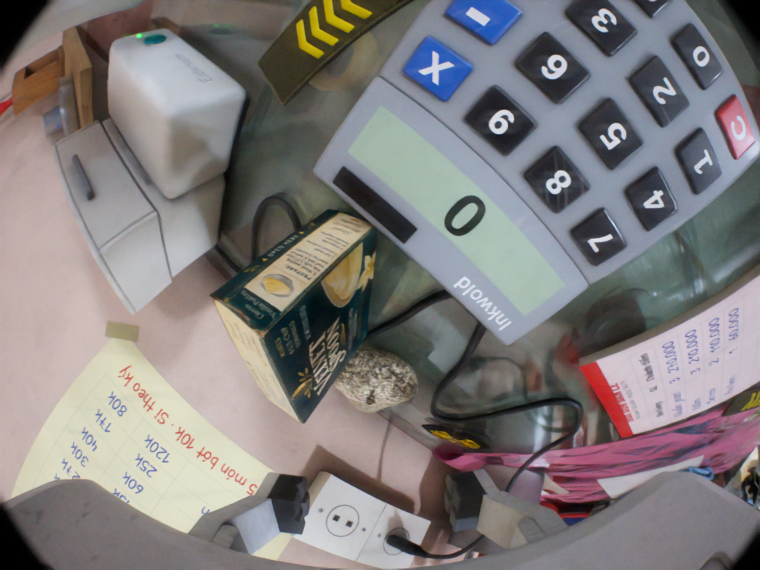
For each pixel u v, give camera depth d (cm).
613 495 25.3
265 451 24.0
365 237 13.1
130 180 11.4
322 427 29.1
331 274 11.2
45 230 13.4
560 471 25.1
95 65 16.0
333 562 20.6
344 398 32.5
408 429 35.8
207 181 15.4
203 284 27.4
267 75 10.7
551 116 6.6
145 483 14.2
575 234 8.5
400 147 9.4
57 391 11.0
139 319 20.9
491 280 10.9
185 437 19.4
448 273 11.4
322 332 12.5
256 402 25.9
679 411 10.7
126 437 15.1
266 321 8.5
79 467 9.4
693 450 12.1
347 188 10.7
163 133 8.8
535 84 6.2
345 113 48.7
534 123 7.0
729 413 7.5
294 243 11.8
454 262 11.1
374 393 20.1
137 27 21.0
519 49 5.6
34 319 10.7
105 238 9.5
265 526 5.7
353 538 21.1
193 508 16.1
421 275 52.2
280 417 26.8
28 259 10.9
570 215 8.4
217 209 18.7
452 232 10.4
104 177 10.0
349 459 29.0
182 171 11.8
